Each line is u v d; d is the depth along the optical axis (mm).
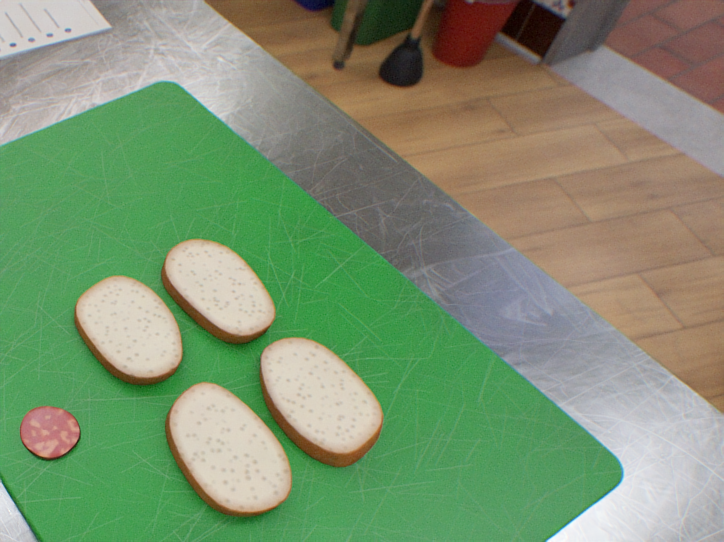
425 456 363
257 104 540
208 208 462
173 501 350
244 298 405
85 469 360
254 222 455
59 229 453
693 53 2071
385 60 1998
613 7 1966
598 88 1986
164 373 378
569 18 1931
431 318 411
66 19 601
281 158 506
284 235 448
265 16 2197
